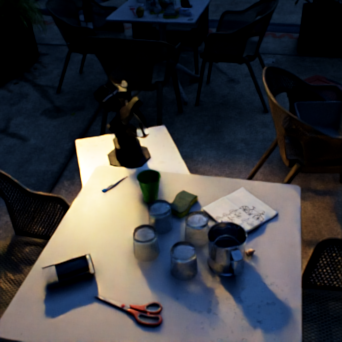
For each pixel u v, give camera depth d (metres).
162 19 3.302
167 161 2.097
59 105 3.846
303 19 4.357
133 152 2.064
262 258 1.344
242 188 1.602
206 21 5.000
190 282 1.282
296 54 4.526
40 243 1.849
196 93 3.910
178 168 2.047
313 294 1.574
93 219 1.524
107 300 1.235
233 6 5.995
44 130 3.505
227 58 3.423
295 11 5.688
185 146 3.219
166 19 3.297
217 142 3.243
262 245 1.387
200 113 3.611
